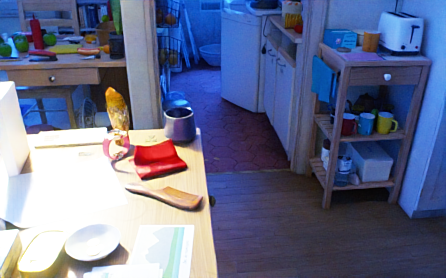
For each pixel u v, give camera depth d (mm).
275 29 3056
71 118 2683
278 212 2200
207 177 2502
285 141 2672
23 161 967
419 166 2066
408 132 2068
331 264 1857
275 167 2628
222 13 3346
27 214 797
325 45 2101
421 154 2043
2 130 865
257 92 3333
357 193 2378
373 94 2381
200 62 4744
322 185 2252
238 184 2439
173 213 812
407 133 2070
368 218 2167
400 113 2227
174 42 4216
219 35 4840
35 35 2292
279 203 2275
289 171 2586
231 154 2771
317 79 2117
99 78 2202
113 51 2236
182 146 1069
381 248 1958
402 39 1889
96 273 653
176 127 1056
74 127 2713
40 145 1038
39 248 676
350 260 1881
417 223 2135
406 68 1898
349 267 1841
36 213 800
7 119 881
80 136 1087
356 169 2296
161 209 823
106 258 695
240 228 2074
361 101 2233
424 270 1830
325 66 1991
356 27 2177
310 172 2514
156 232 757
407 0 2099
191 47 4852
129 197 858
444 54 1822
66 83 2167
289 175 2543
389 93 2337
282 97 2699
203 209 826
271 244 1970
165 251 712
